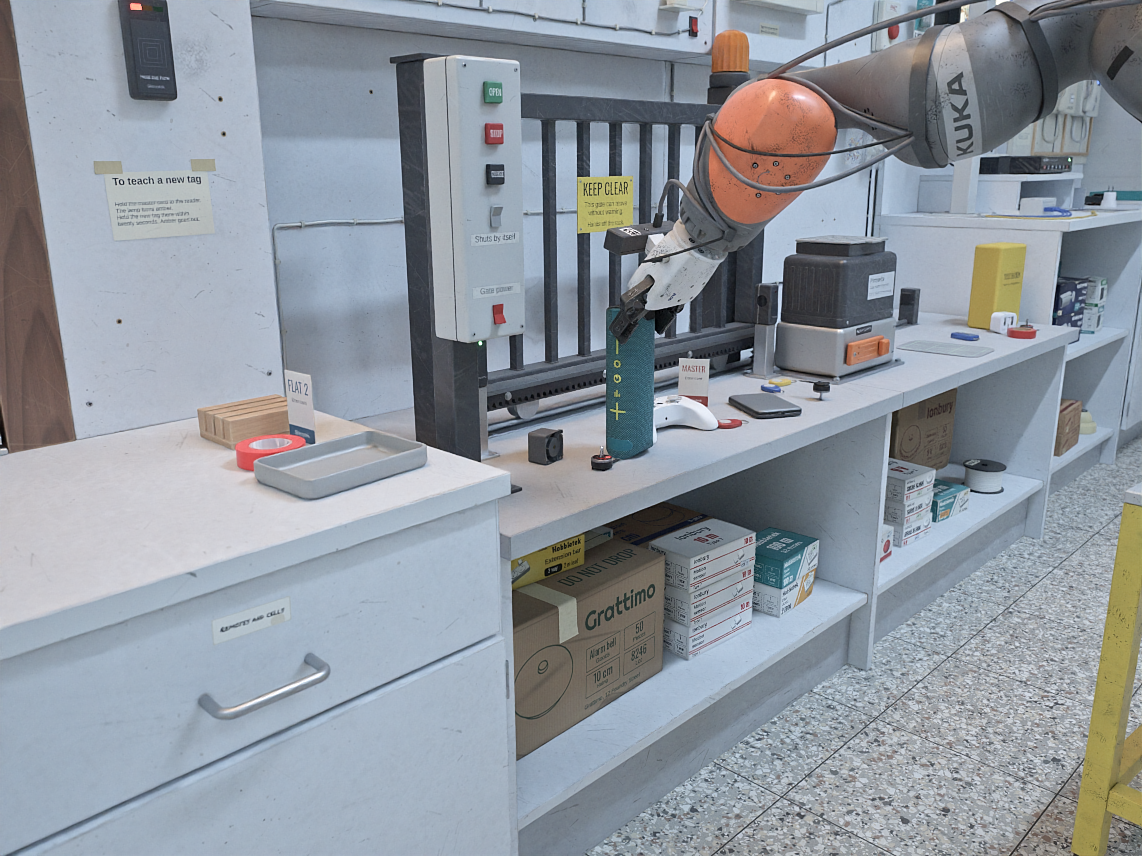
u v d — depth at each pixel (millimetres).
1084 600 2106
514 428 1451
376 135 1456
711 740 1534
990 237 2436
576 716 1371
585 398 1648
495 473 959
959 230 2487
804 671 1724
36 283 1030
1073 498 2744
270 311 1232
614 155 1513
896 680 1787
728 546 1566
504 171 1035
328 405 1481
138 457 1024
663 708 1416
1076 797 1453
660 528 1847
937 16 2658
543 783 1246
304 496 883
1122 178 3557
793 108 984
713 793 1471
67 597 689
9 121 985
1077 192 2892
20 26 978
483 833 1036
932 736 1612
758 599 1715
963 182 2515
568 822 1302
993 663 1845
